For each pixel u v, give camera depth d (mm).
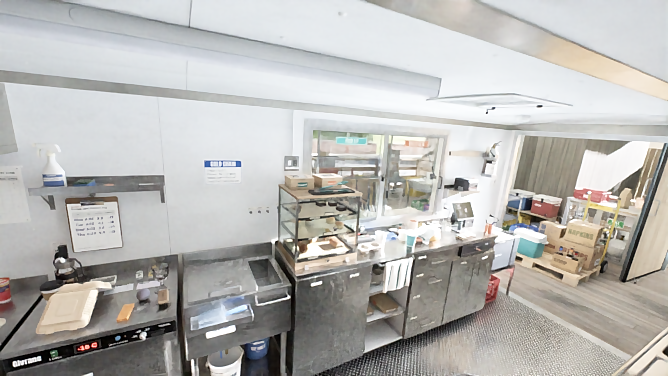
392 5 242
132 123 1591
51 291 1361
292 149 2061
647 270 4141
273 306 1746
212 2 477
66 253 1452
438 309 2581
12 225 1456
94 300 1323
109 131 1552
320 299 1902
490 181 3318
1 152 1274
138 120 1601
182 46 663
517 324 2881
